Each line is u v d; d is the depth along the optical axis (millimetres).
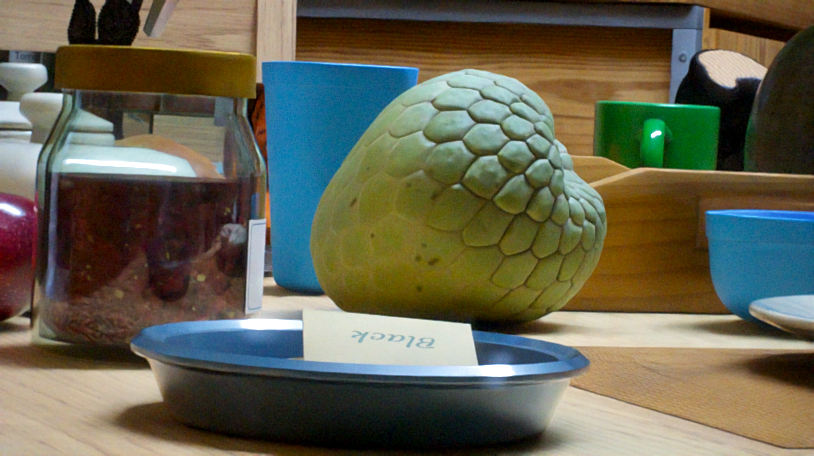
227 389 557
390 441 553
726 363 785
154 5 1412
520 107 891
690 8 2200
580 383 718
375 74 1021
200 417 568
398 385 546
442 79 907
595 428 615
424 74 2334
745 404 669
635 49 2248
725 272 944
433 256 876
